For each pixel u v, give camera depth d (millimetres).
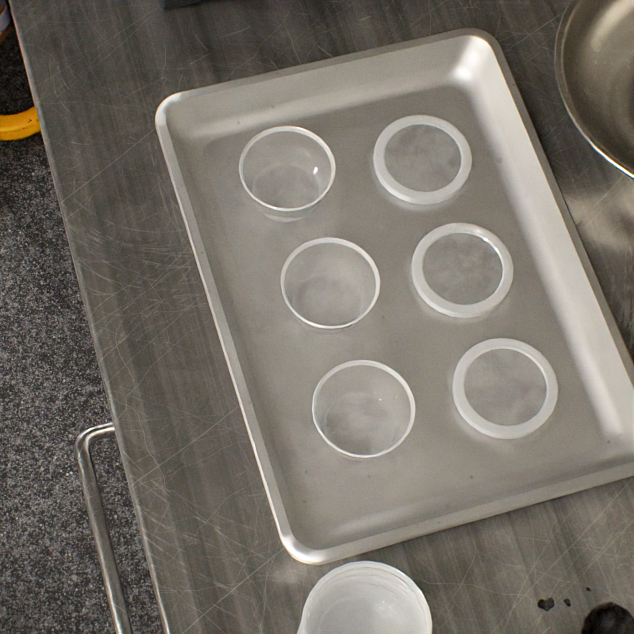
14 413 1863
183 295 952
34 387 1878
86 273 955
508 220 985
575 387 939
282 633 867
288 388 928
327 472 907
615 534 902
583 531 902
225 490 900
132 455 907
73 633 1755
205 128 998
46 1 1039
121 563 1792
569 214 961
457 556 891
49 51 1022
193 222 945
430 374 937
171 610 869
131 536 1806
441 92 1023
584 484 886
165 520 891
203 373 931
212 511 895
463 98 1022
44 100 1006
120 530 1808
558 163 1007
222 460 908
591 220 990
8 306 1922
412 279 964
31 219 1975
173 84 1016
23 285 1935
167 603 871
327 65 998
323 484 904
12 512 1811
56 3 1038
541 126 1018
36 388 1878
